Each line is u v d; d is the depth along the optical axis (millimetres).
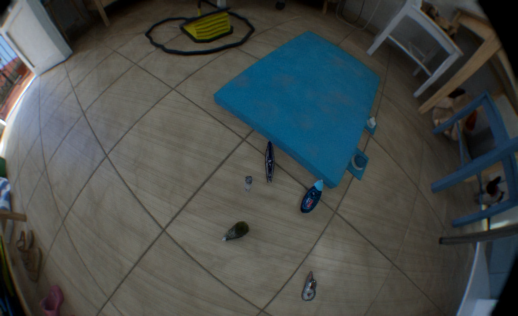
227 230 399
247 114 457
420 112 576
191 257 376
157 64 581
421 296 302
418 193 444
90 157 442
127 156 448
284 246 391
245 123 493
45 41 421
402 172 468
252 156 462
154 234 385
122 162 442
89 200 397
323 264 375
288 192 434
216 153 461
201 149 463
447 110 467
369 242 394
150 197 415
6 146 433
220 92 480
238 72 564
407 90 643
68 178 413
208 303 336
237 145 472
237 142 473
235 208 417
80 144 457
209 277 360
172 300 331
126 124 484
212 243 388
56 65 691
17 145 442
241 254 382
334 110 480
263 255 383
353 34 784
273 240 395
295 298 346
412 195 441
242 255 381
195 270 363
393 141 508
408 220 411
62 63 683
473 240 183
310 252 388
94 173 426
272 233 401
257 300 344
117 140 465
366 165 469
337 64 567
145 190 420
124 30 734
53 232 341
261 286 357
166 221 398
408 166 478
